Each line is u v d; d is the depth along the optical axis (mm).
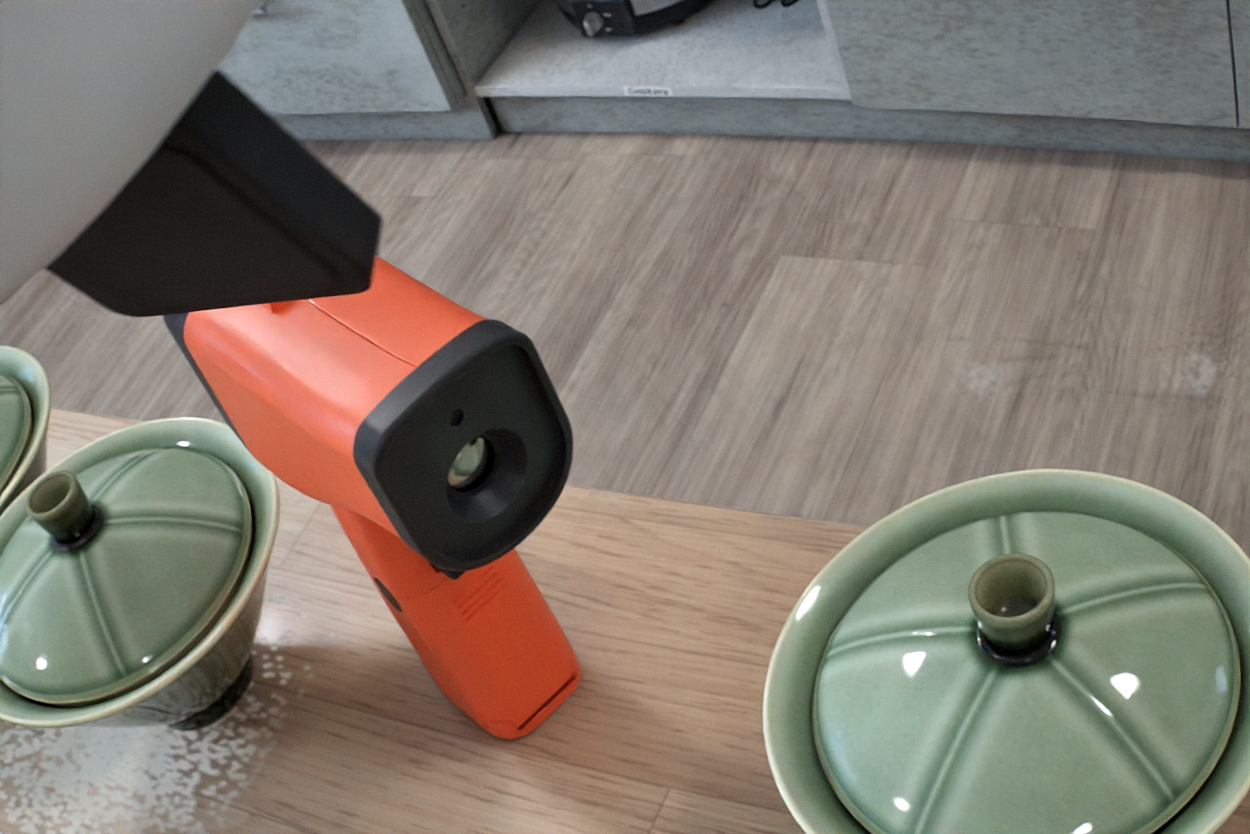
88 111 56
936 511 361
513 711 419
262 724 458
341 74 2258
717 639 431
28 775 471
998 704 302
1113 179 1864
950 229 1889
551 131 2295
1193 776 291
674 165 2149
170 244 85
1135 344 1667
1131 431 1586
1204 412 1571
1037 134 1927
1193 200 1796
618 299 1984
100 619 406
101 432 586
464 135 2347
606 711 425
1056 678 301
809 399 1762
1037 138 1932
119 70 56
